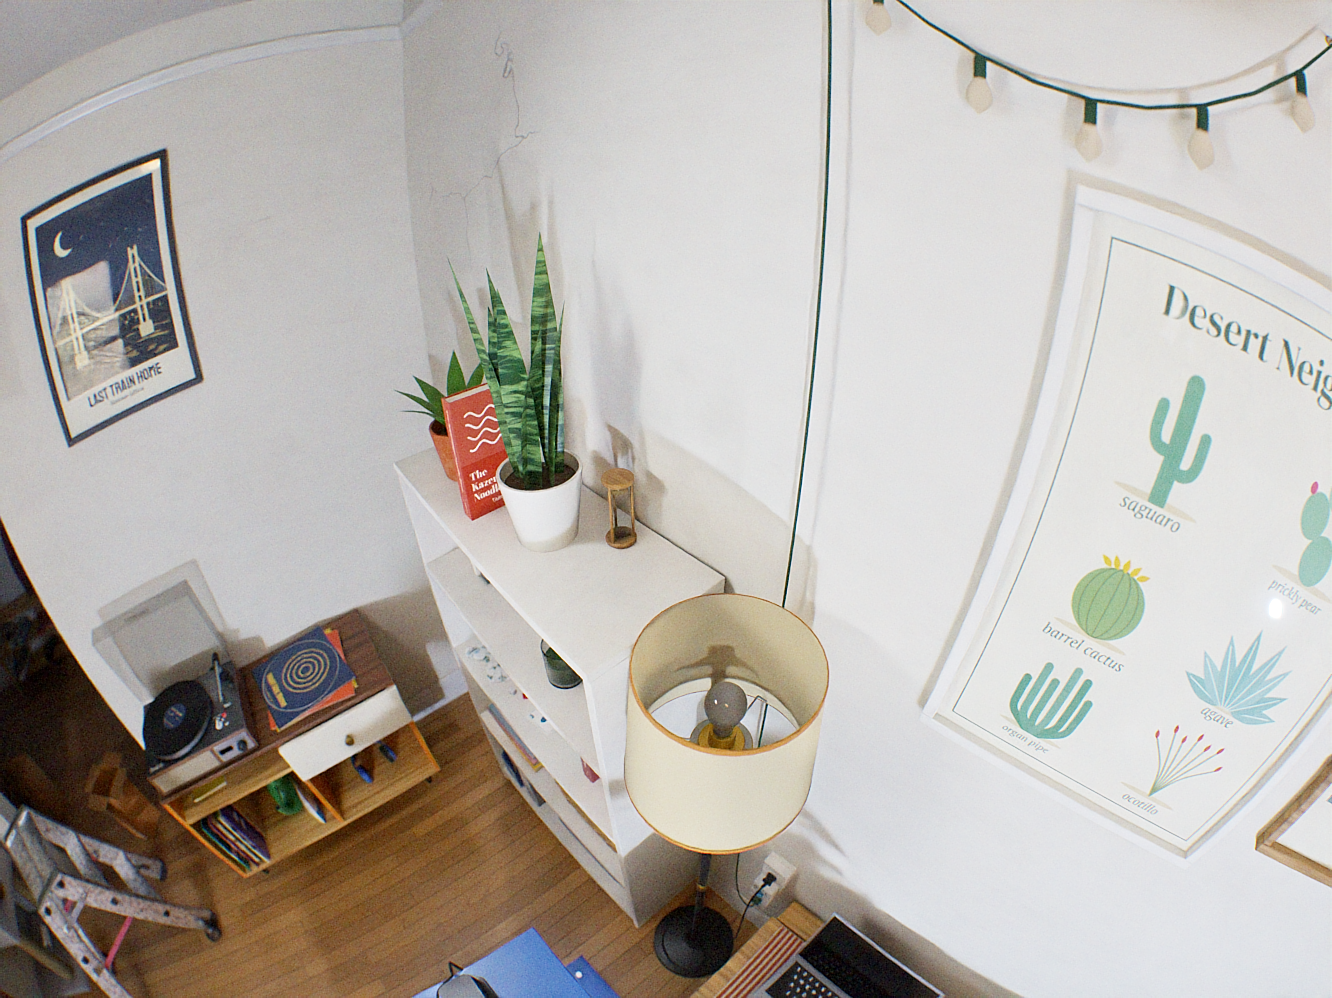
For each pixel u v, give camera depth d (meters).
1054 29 0.276
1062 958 0.541
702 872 0.965
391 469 1.655
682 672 0.811
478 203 1.063
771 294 0.625
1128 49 0.235
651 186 0.696
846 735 0.795
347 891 1.345
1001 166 0.377
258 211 1.046
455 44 0.923
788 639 0.719
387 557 1.746
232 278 1.063
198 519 1.183
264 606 1.426
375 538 1.688
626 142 0.696
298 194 1.113
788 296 0.609
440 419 1.053
